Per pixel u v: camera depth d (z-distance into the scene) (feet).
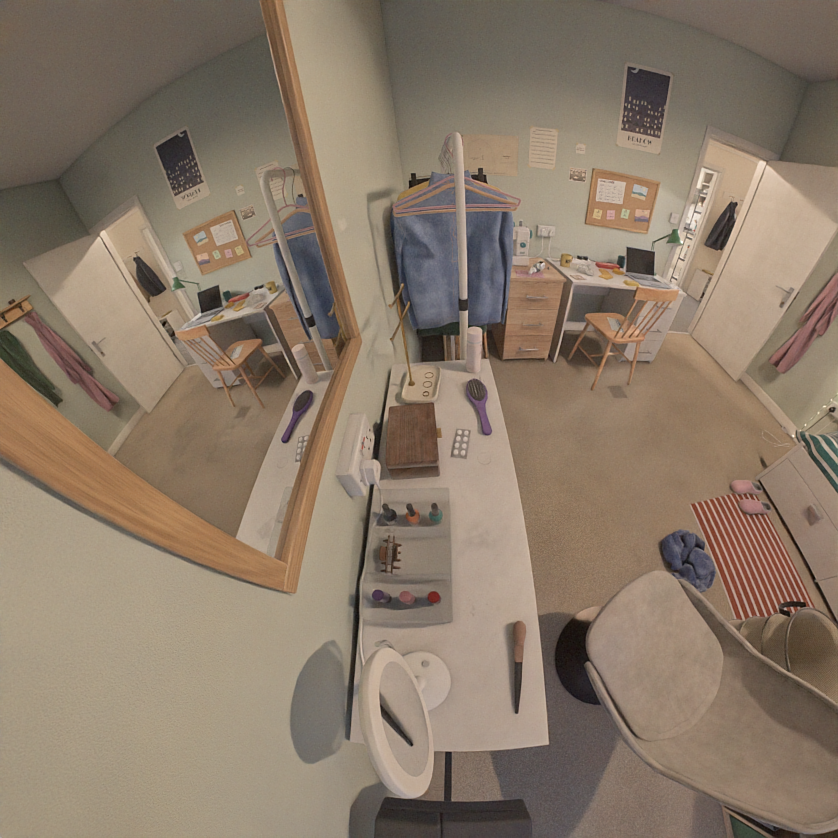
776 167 2.705
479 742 0.868
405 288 3.605
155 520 0.368
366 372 2.219
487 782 1.707
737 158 5.189
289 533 0.899
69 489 0.217
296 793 0.477
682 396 5.646
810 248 2.658
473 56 2.924
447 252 3.284
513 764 1.827
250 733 0.446
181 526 0.428
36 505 0.186
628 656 1.613
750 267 4.489
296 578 0.844
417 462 1.910
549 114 3.679
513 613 1.356
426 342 8.100
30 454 0.168
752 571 2.608
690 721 1.060
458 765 1.900
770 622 1.368
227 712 0.413
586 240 5.867
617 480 4.443
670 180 4.137
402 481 2.083
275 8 0.399
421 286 3.482
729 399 5.341
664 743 1.010
